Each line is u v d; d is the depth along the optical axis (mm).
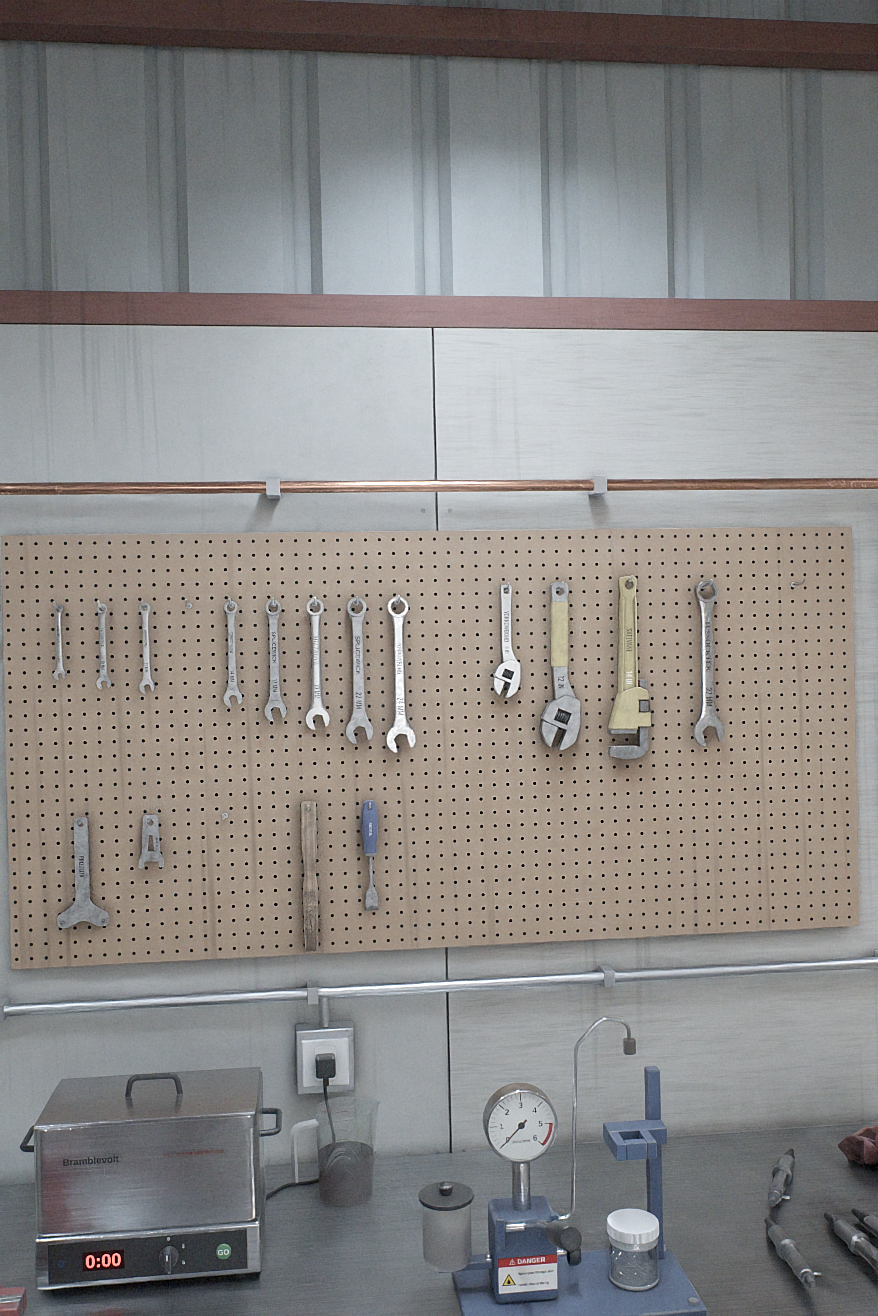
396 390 2173
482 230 2262
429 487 2131
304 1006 2161
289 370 2150
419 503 2179
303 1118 2162
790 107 2353
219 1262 1748
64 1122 1733
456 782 2166
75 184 2175
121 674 2096
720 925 2225
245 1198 1754
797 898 2242
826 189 2341
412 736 2131
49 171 2169
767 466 2256
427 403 2180
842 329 2275
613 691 2199
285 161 2228
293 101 2245
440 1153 2191
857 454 2277
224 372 2137
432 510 2182
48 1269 1720
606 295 2291
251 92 2210
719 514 2246
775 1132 2247
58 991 2110
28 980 2104
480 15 2190
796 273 2362
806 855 2244
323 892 2139
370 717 2147
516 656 2177
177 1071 2135
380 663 2149
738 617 2226
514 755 2178
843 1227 1832
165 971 2131
